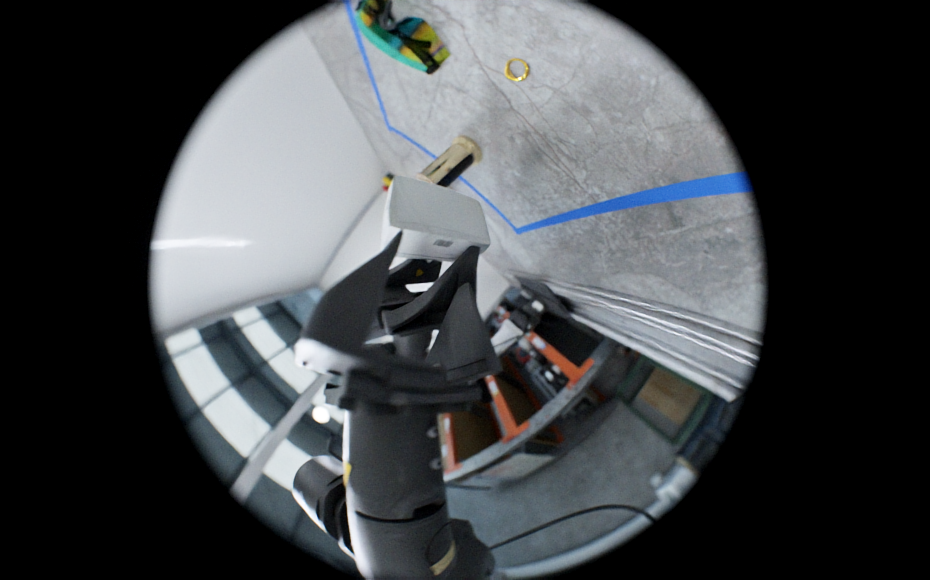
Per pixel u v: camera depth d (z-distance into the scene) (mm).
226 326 1281
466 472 668
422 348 201
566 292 334
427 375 61
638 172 68
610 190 106
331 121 238
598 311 322
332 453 82
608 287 227
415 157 352
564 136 98
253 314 2344
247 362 1376
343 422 2432
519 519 483
